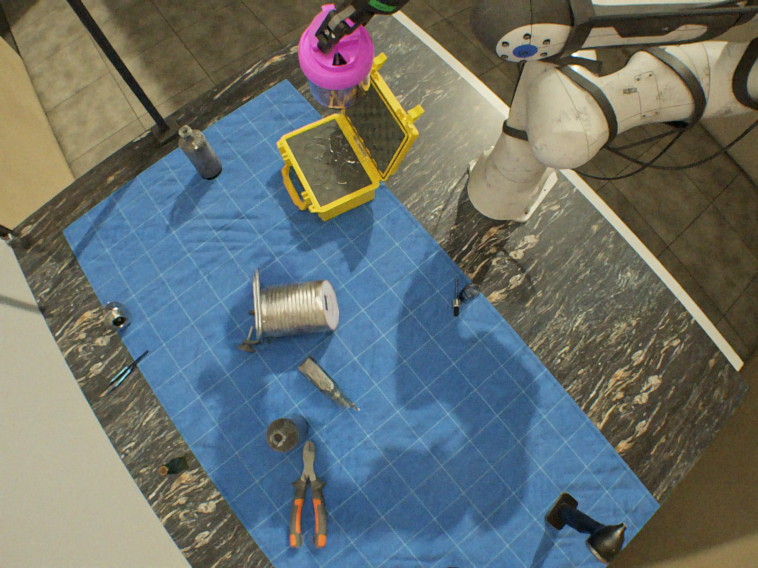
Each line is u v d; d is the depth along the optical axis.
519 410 0.779
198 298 0.821
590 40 0.340
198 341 0.798
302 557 0.699
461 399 0.782
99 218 0.863
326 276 0.840
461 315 0.826
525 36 0.327
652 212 1.725
